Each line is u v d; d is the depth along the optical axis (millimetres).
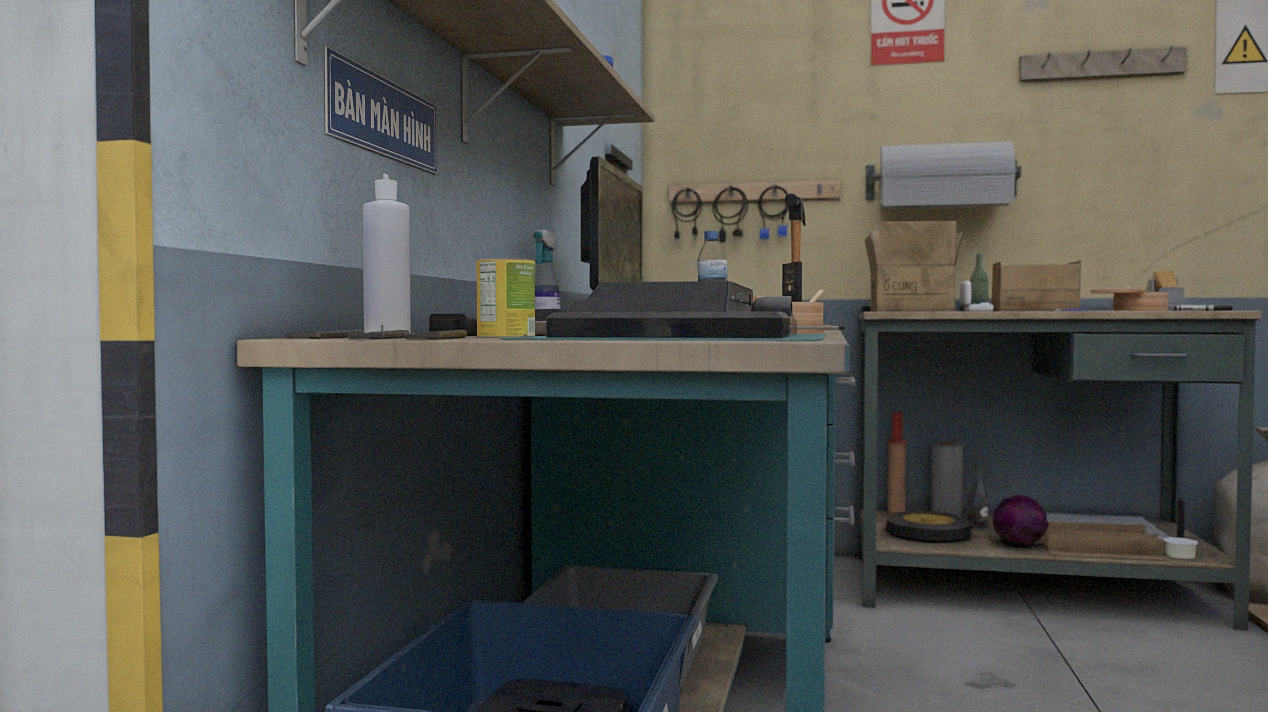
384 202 1237
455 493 1720
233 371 1082
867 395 2640
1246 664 2203
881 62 3155
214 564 1051
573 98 2075
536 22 1548
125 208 923
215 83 1046
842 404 3226
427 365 1029
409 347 1033
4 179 958
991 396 3120
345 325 1330
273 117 1155
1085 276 3043
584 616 1538
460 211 1734
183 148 996
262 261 1136
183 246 997
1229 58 2926
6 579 975
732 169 3280
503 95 1952
